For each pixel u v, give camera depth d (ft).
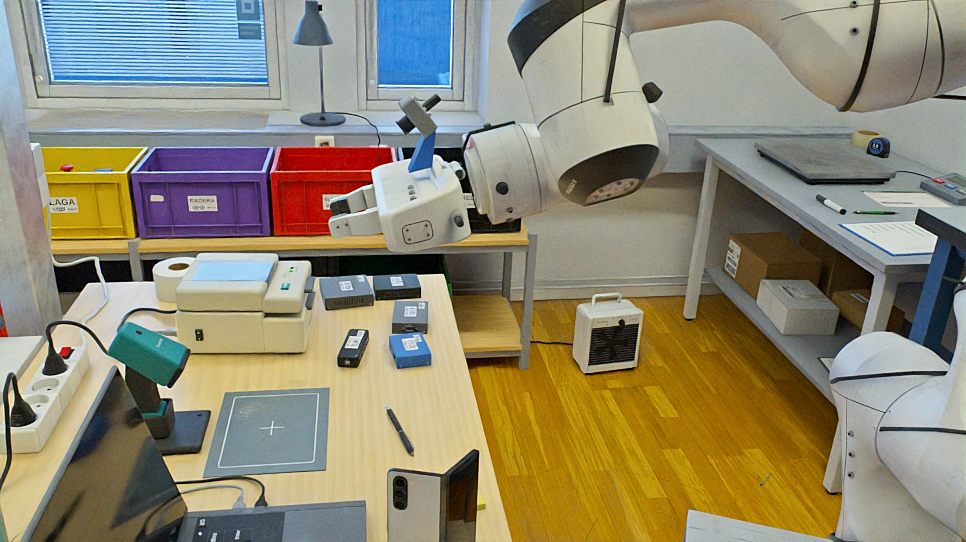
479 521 3.493
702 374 9.468
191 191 8.205
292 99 10.207
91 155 8.797
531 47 2.184
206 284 4.585
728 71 10.278
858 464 2.604
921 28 1.949
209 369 4.550
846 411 2.631
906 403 2.386
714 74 10.265
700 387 9.198
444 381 4.533
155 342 3.740
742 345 10.167
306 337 4.781
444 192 2.200
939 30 1.958
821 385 7.952
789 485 7.636
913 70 1.989
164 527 3.094
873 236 6.951
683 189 10.844
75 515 2.490
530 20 2.170
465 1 10.184
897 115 9.781
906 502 2.574
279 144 9.395
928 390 2.360
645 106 2.179
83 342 4.712
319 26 8.592
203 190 8.220
